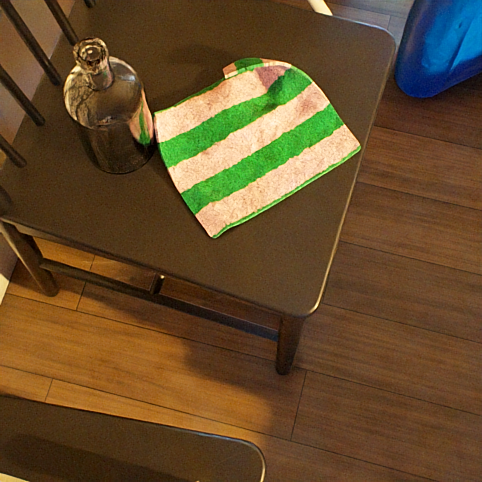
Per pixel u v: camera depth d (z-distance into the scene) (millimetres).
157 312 1418
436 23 1337
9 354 1394
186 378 1381
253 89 1037
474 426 1356
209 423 1356
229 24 1079
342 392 1373
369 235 1465
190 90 1047
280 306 954
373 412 1363
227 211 983
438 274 1441
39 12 1314
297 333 1076
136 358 1392
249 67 1003
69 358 1392
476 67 1474
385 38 1072
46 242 1460
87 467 895
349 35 1074
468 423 1357
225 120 1017
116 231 984
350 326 1410
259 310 1419
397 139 1527
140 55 1064
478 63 1446
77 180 1006
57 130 1028
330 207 995
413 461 1337
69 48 1067
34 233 1044
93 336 1404
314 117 1023
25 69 1311
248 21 1081
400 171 1506
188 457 898
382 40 1071
